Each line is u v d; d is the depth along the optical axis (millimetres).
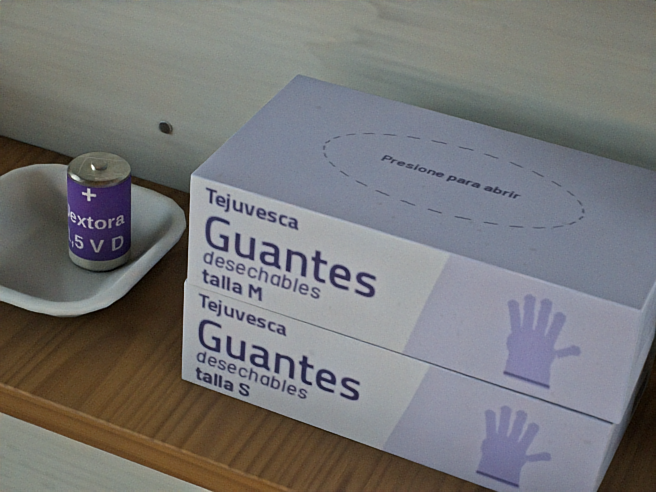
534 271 606
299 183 649
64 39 851
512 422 642
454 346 635
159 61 830
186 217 844
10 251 795
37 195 827
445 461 672
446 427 660
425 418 663
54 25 848
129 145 871
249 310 676
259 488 665
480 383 638
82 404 697
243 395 706
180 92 835
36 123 893
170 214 802
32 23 854
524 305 610
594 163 687
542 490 656
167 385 714
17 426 1047
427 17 746
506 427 645
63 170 830
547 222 640
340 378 672
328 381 677
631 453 699
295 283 655
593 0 704
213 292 680
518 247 621
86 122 876
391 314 641
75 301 761
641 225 644
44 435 1040
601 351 606
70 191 762
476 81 752
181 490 1009
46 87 875
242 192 641
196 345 702
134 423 688
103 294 732
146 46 829
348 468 674
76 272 784
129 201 772
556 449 639
